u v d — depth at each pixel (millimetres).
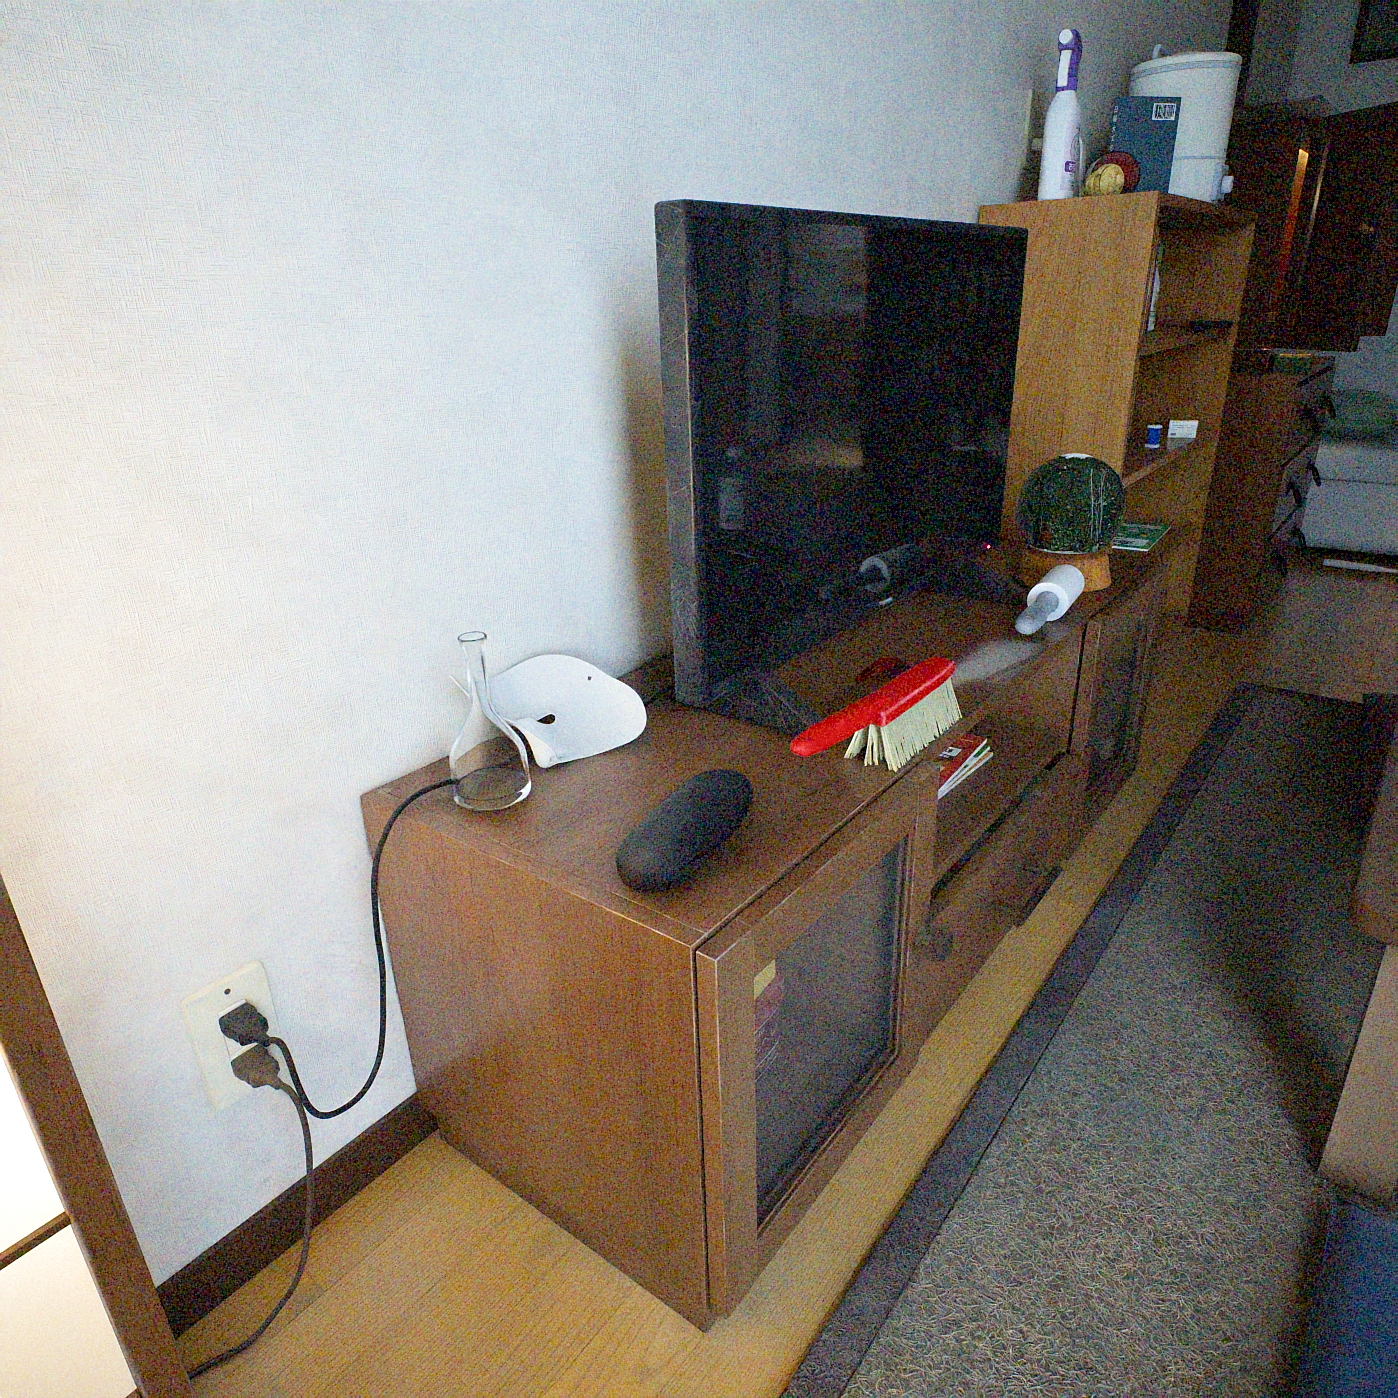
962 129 1516
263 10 672
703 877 729
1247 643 2357
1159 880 1424
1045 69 1712
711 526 846
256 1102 863
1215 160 1820
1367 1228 840
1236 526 2329
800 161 1200
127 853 724
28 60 575
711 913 686
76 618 661
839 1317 833
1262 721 1922
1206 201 1844
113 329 641
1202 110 1777
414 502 858
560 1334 834
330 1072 922
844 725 809
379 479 825
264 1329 832
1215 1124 1010
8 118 574
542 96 873
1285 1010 1164
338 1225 940
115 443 657
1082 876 1454
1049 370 1620
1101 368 1570
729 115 1078
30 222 593
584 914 715
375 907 832
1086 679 1290
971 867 1083
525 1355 819
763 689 962
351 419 792
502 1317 850
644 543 1121
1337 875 1422
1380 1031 863
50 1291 430
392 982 960
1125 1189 941
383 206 774
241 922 812
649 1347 822
